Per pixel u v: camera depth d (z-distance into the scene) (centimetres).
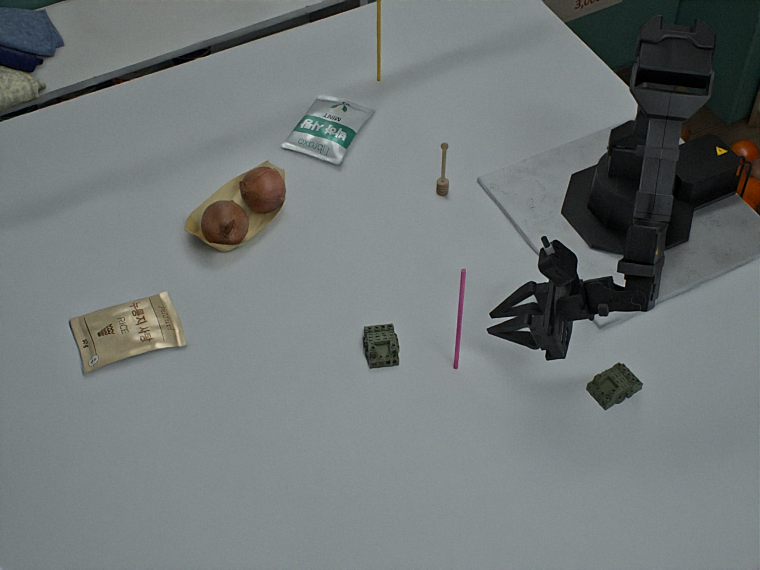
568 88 213.7
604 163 187.6
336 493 159.6
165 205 194.5
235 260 186.7
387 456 163.4
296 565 152.7
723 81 332.3
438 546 154.5
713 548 154.4
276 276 184.6
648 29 153.6
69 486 160.2
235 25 229.6
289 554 153.7
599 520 157.0
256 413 167.9
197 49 227.3
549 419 167.4
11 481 160.7
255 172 189.4
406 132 206.1
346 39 222.7
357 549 154.2
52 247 188.4
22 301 181.2
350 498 159.1
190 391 170.4
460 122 207.8
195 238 189.7
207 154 202.4
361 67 217.4
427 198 195.7
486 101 211.4
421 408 168.5
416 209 194.0
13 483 160.5
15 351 175.0
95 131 206.1
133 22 230.1
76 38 226.9
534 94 212.6
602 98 212.0
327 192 196.5
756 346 175.8
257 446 164.4
